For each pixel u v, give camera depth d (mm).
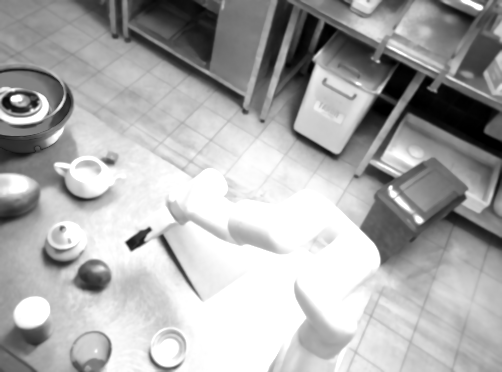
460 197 2415
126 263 1386
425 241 2787
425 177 2376
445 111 3115
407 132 2981
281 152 2974
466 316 2555
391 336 2404
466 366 2396
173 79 3159
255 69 2813
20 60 2985
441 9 2290
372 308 2471
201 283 1380
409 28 2270
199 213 1022
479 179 2850
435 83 2253
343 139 2813
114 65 3123
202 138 2913
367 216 2490
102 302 1309
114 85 3022
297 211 842
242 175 2806
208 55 3106
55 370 1196
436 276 2662
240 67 2864
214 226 1052
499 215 2711
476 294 2646
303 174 2903
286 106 3222
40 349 1217
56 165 1448
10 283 1296
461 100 3016
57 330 1249
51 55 3061
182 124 2946
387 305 2498
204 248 1410
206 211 1027
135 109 2941
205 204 1024
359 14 2346
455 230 2878
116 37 3261
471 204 2693
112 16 3137
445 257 2749
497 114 2249
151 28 3142
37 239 1379
